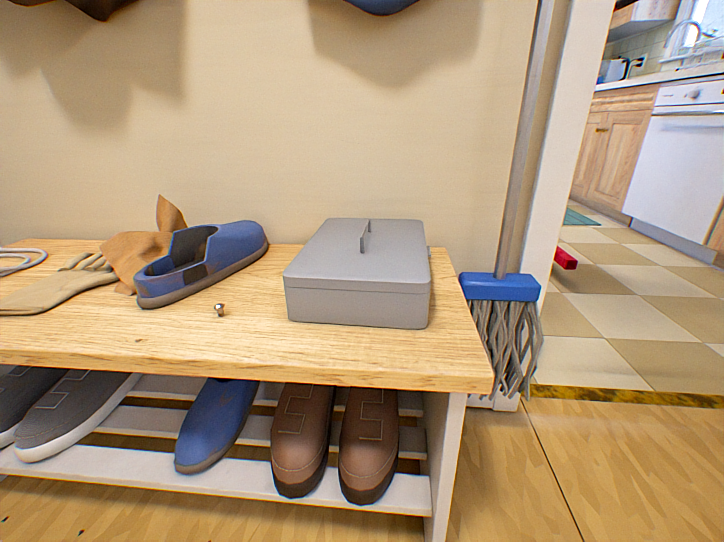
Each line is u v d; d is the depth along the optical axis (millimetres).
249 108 590
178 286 456
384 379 334
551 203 590
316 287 384
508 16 499
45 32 572
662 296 1298
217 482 503
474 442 725
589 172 2435
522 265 643
